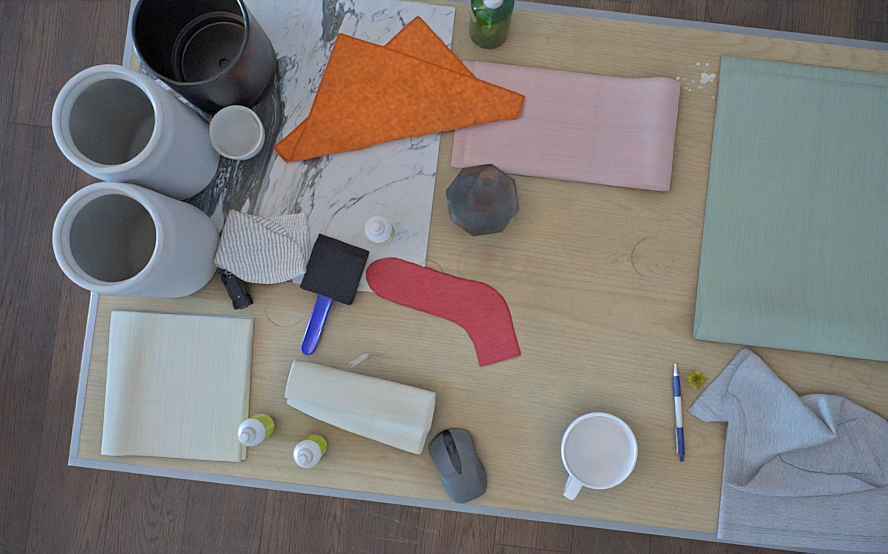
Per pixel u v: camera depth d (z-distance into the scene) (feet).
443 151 3.642
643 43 3.663
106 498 6.041
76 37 6.196
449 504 3.570
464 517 6.032
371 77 3.622
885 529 3.558
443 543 6.024
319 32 3.657
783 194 3.618
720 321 3.506
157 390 3.582
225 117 3.527
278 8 3.662
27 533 6.030
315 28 3.658
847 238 3.607
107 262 3.342
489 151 3.623
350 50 3.641
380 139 3.571
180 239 3.054
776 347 3.563
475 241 3.624
